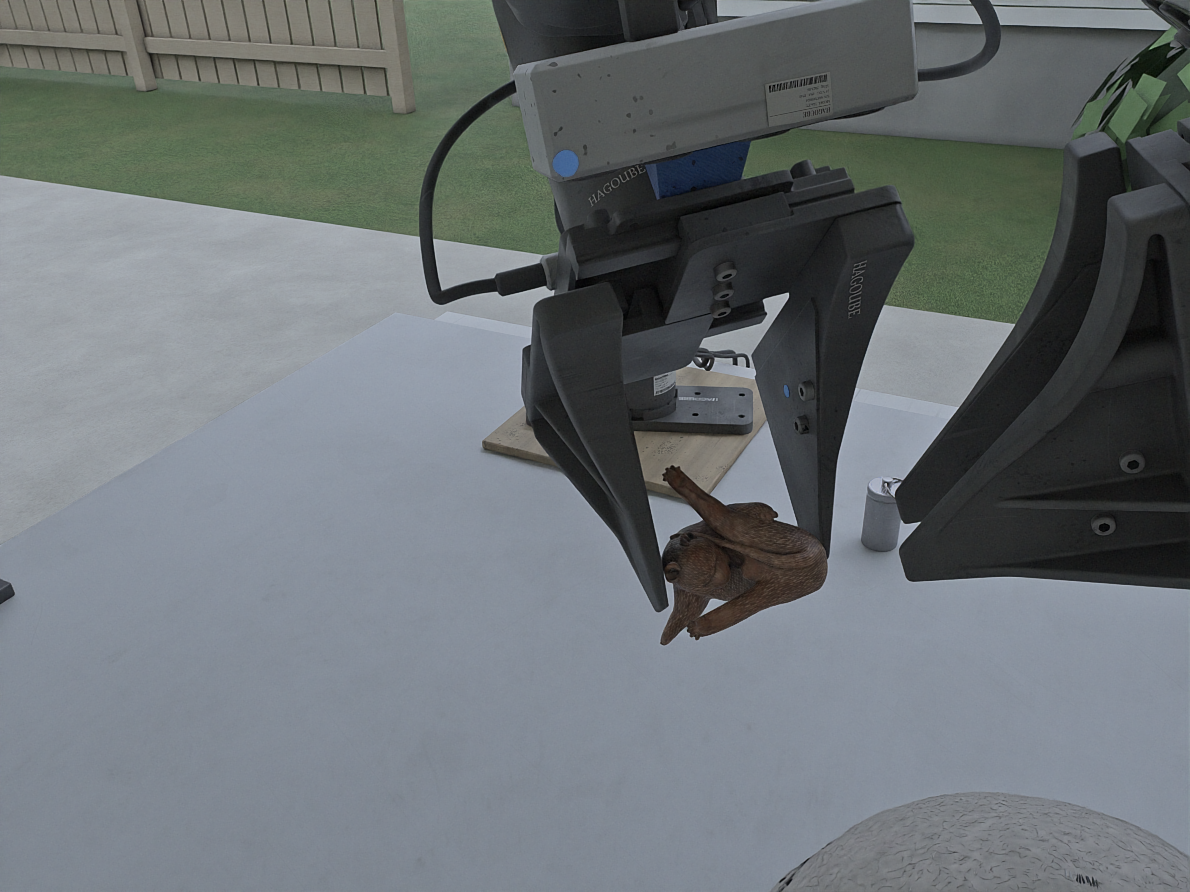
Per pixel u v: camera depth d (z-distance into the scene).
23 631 0.687
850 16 0.225
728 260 0.272
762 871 0.506
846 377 0.303
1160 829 0.519
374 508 0.803
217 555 0.755
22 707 0.624
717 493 0.804
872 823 0.373
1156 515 0.265
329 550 0.755
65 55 6.635
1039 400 0.259
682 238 0.267
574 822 0.535
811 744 0.576
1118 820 0.353
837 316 0.286
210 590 0.719
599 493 0.341
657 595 0.321
